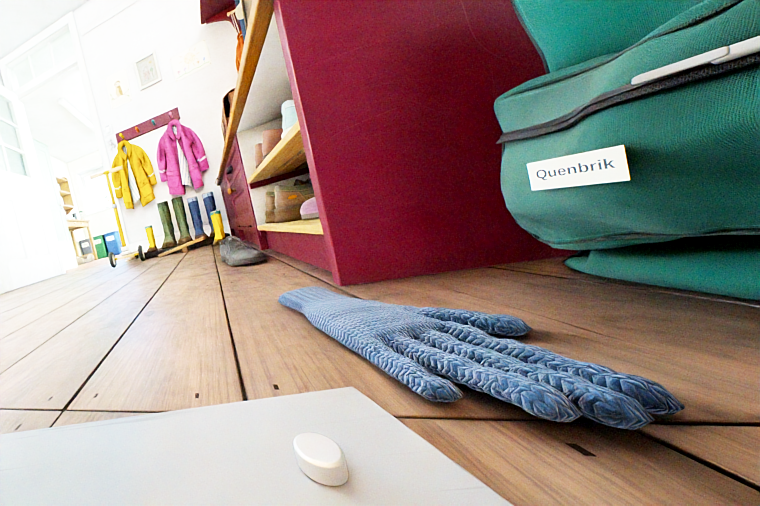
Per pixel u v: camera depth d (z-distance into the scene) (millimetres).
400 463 103
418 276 323
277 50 466
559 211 190
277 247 750
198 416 155
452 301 243
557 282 231
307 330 256
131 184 2196
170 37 2018
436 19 292
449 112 296
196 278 667
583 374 122
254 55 467
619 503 87
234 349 266
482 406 133
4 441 177
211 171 2023
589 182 164
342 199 341
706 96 130
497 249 295
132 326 403
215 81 1941
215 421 148
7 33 2329
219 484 112
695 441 98
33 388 275
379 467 103
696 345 137
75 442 159
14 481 141
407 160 314
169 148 2023
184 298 495
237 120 755
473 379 135
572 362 128
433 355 157
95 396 230
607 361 141
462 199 301
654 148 142
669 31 141
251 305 366
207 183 2043
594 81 174
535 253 285
